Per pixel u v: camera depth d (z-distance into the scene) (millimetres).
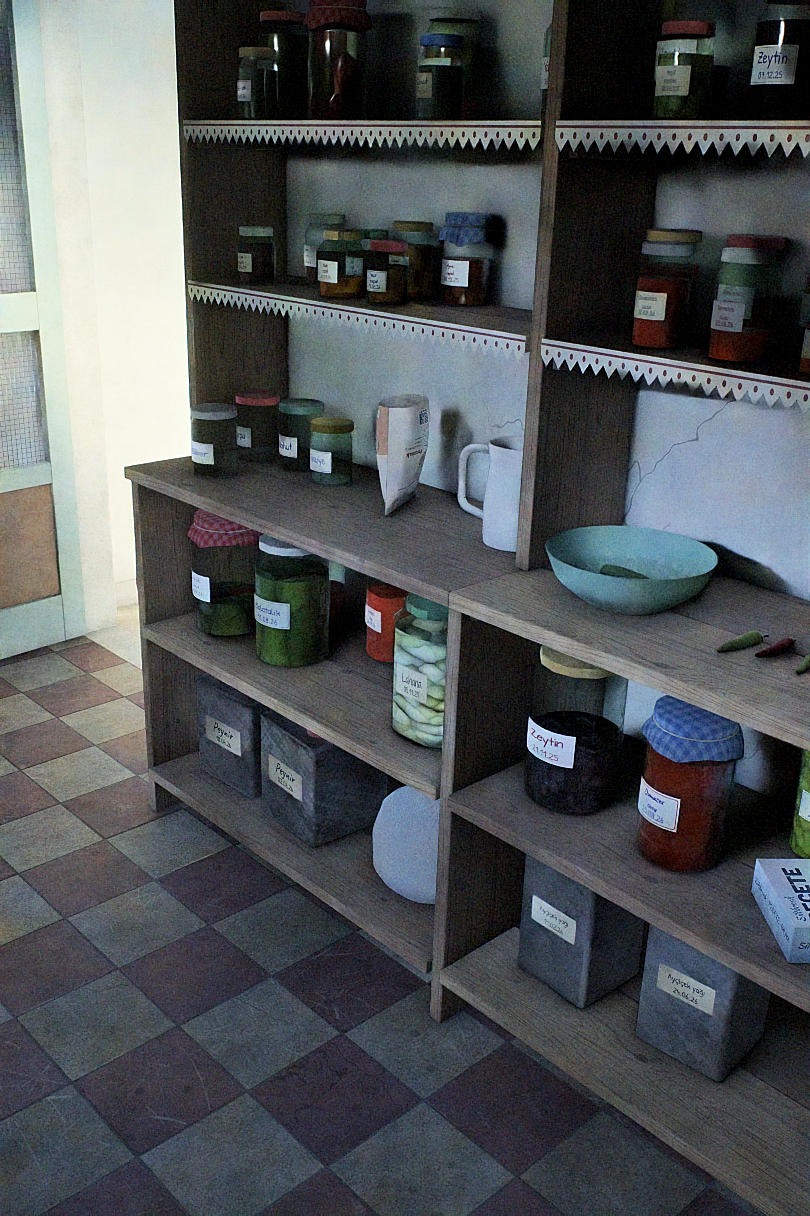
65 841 2525
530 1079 1910
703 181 1715
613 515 1939
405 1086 1889
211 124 2139
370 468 2400
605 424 1852
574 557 1779
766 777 1875
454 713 1807
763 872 1574
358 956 2191
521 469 1864
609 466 1892
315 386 2487
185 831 2575
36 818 2608
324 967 2159
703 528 1854
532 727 1795
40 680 3281
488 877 1995
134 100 3354
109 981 2105
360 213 2263
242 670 2269
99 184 3355
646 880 1644
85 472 3444
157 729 2576
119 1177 1705
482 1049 1971
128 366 3586
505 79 1935
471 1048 1973
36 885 2372
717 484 1817
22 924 2252
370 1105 1848
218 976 2127
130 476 2346
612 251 1741
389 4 2084
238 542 2343
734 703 1404
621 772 1934
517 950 2030
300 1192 1690
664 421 1861
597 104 1627
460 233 1952
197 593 2407
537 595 1726
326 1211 1661
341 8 1912
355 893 2173
